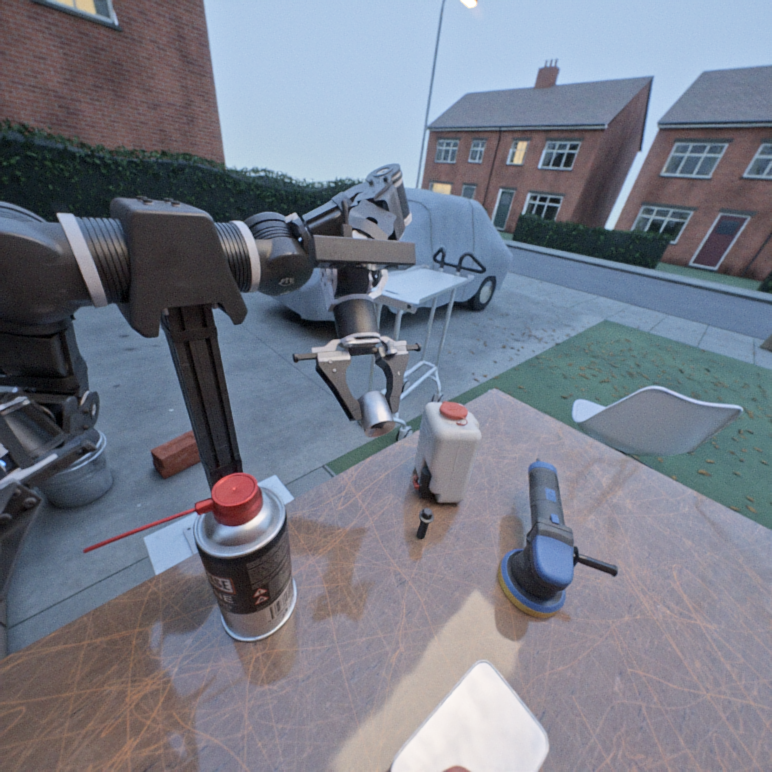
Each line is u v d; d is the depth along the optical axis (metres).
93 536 1.271
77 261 0.346
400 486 0.667
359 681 0.396
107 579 1.149
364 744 0.352
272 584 0.372
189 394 0.518
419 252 3.151
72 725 0.338
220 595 0.359
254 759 0.333
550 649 0.450
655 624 0.495
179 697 0.365
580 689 0.416
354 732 0.359
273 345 2.886
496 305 4.982
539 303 5.428
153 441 1.735
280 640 0.421
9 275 0.320
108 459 1.598
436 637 0.446
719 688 0.435
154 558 0.778
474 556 0.555
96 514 1.350
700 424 1.223
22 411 0.364
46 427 0.396
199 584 0.466
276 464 1.703
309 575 0.495
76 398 0.468
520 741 0.231
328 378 0.388
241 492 0.322
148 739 0.336
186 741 0.338
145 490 1.475
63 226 0.341
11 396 0.368
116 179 3.327
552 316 4.834
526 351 3.503
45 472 0.256
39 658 0.379
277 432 1.916
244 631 0.404
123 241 0.371
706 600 0.538
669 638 0.481
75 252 0.343
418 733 0.229
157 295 0.405
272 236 0.491
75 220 0.352
